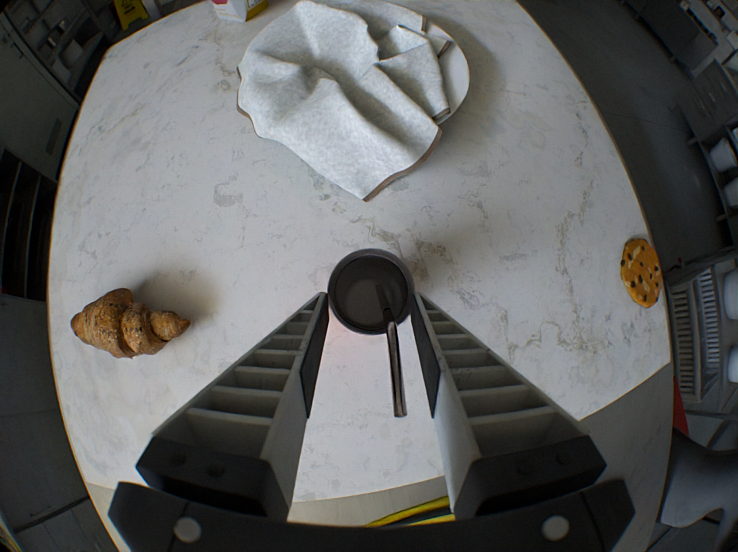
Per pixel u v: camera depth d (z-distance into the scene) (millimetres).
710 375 898
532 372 261
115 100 296
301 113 244
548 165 300
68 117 1154
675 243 1312
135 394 238
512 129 305
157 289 257
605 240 289
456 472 77
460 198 286
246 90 259
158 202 272
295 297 263
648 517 227
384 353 259
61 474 654
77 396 229
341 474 239
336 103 237
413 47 277
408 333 263
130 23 1474
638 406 259
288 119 247
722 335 670
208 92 298
